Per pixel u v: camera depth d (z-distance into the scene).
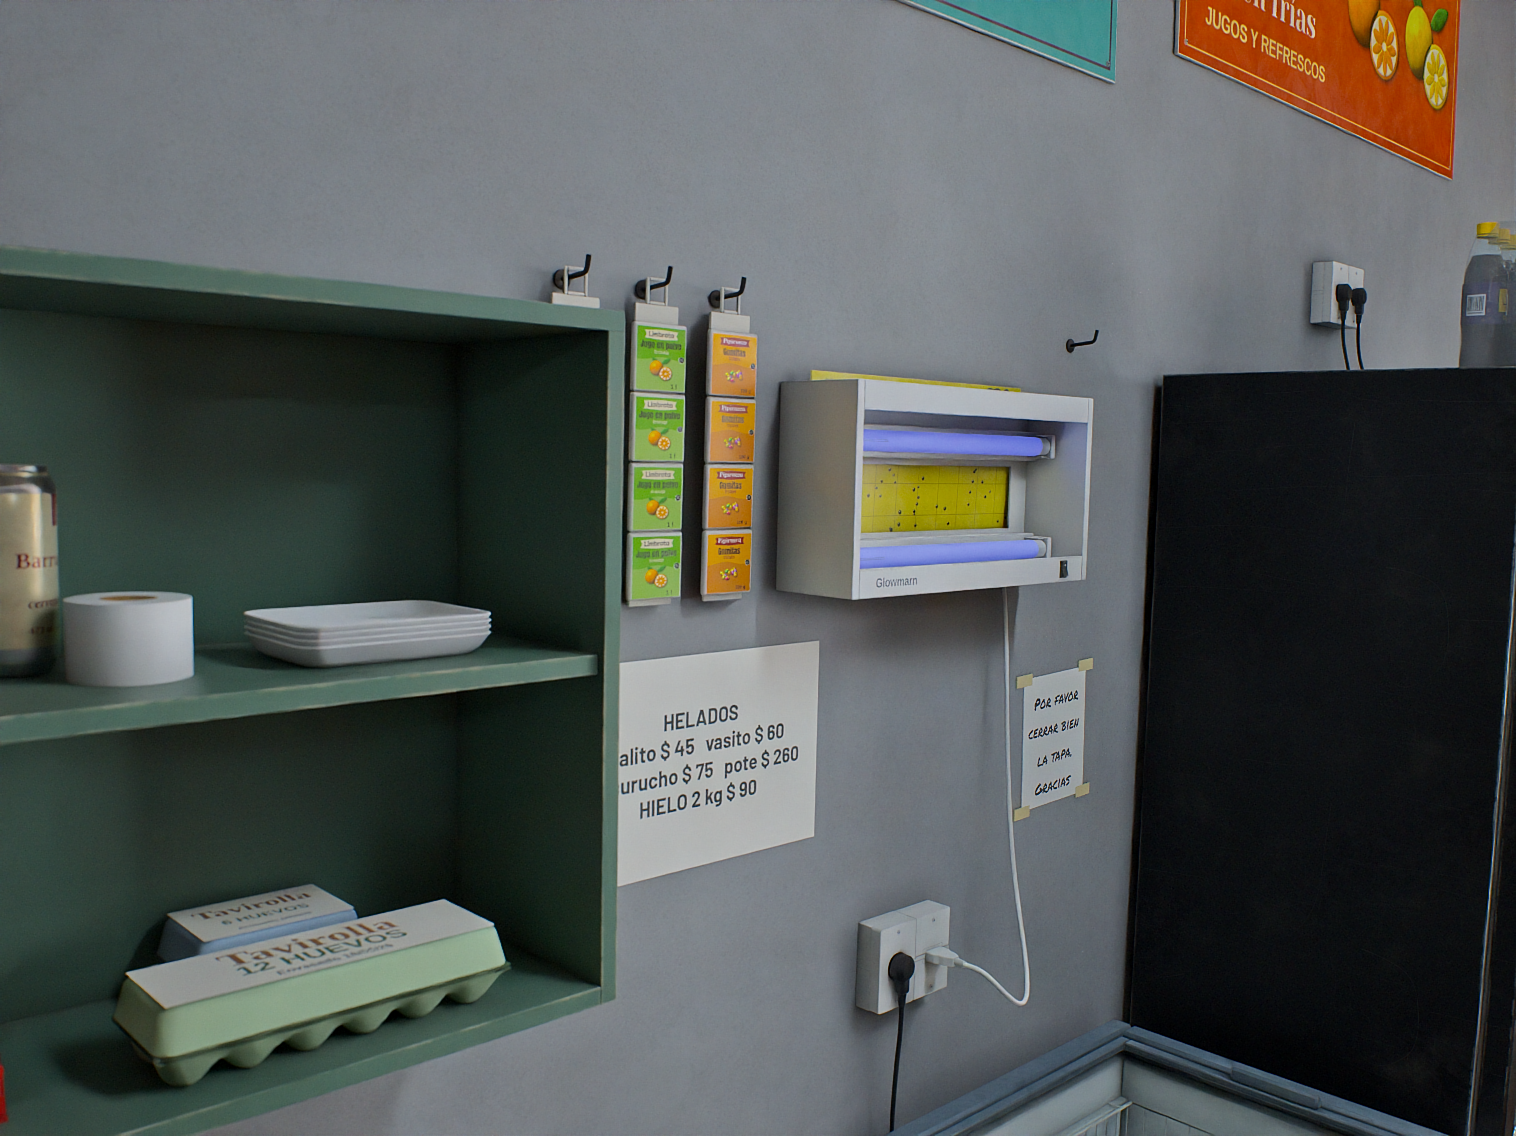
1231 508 2.167
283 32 1.193
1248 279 2.472
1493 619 1.884
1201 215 2.335
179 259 1.148
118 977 1.147
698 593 1.593
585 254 1.442
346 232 1.252
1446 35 3.037
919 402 1.644
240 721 1.206
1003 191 1.939
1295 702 2.102
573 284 1.434
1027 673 2.075
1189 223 2.309
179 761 1.171
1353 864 2.045
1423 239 3.044
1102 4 2.063
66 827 1.108
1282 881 2.130
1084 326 2.109
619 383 1.164
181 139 1.140
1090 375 2.131
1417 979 1.980
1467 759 1.917
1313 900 2.094
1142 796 2.310
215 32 1.152
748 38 1.577
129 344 1.113
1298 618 2.093
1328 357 2.736
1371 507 2.003
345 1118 1.323
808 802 1.752
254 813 1.222
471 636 1.145
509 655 1.163
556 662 1.151
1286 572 2.104
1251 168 2.449
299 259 1.222
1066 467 1.934
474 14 1.325
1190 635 2.230
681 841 1.603
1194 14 2.255
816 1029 1.801
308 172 1.221
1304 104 2.561
